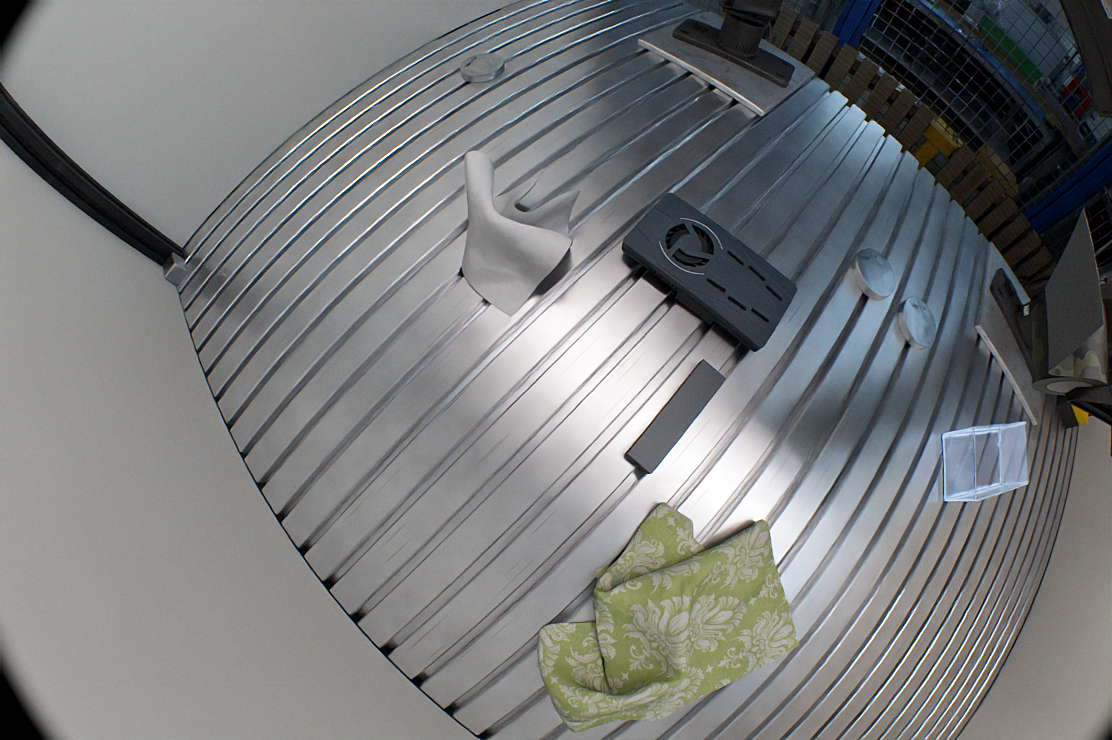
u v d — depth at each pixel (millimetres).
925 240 373
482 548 277
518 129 390
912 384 319
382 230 352
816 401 313
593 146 384
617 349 325
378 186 368
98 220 193
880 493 290
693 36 433
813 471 296
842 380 319
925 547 274
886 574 268
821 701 233
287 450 297
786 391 315
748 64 420
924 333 323
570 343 336
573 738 230
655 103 408
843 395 315
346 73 393
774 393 315
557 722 235
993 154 811
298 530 272
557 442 301
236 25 216
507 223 275
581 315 330
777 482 294
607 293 336
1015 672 173
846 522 283
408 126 394
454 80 419
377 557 271
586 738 230
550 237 286
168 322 283
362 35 363
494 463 296
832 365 324
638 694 201
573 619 263
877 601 260
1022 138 1333
